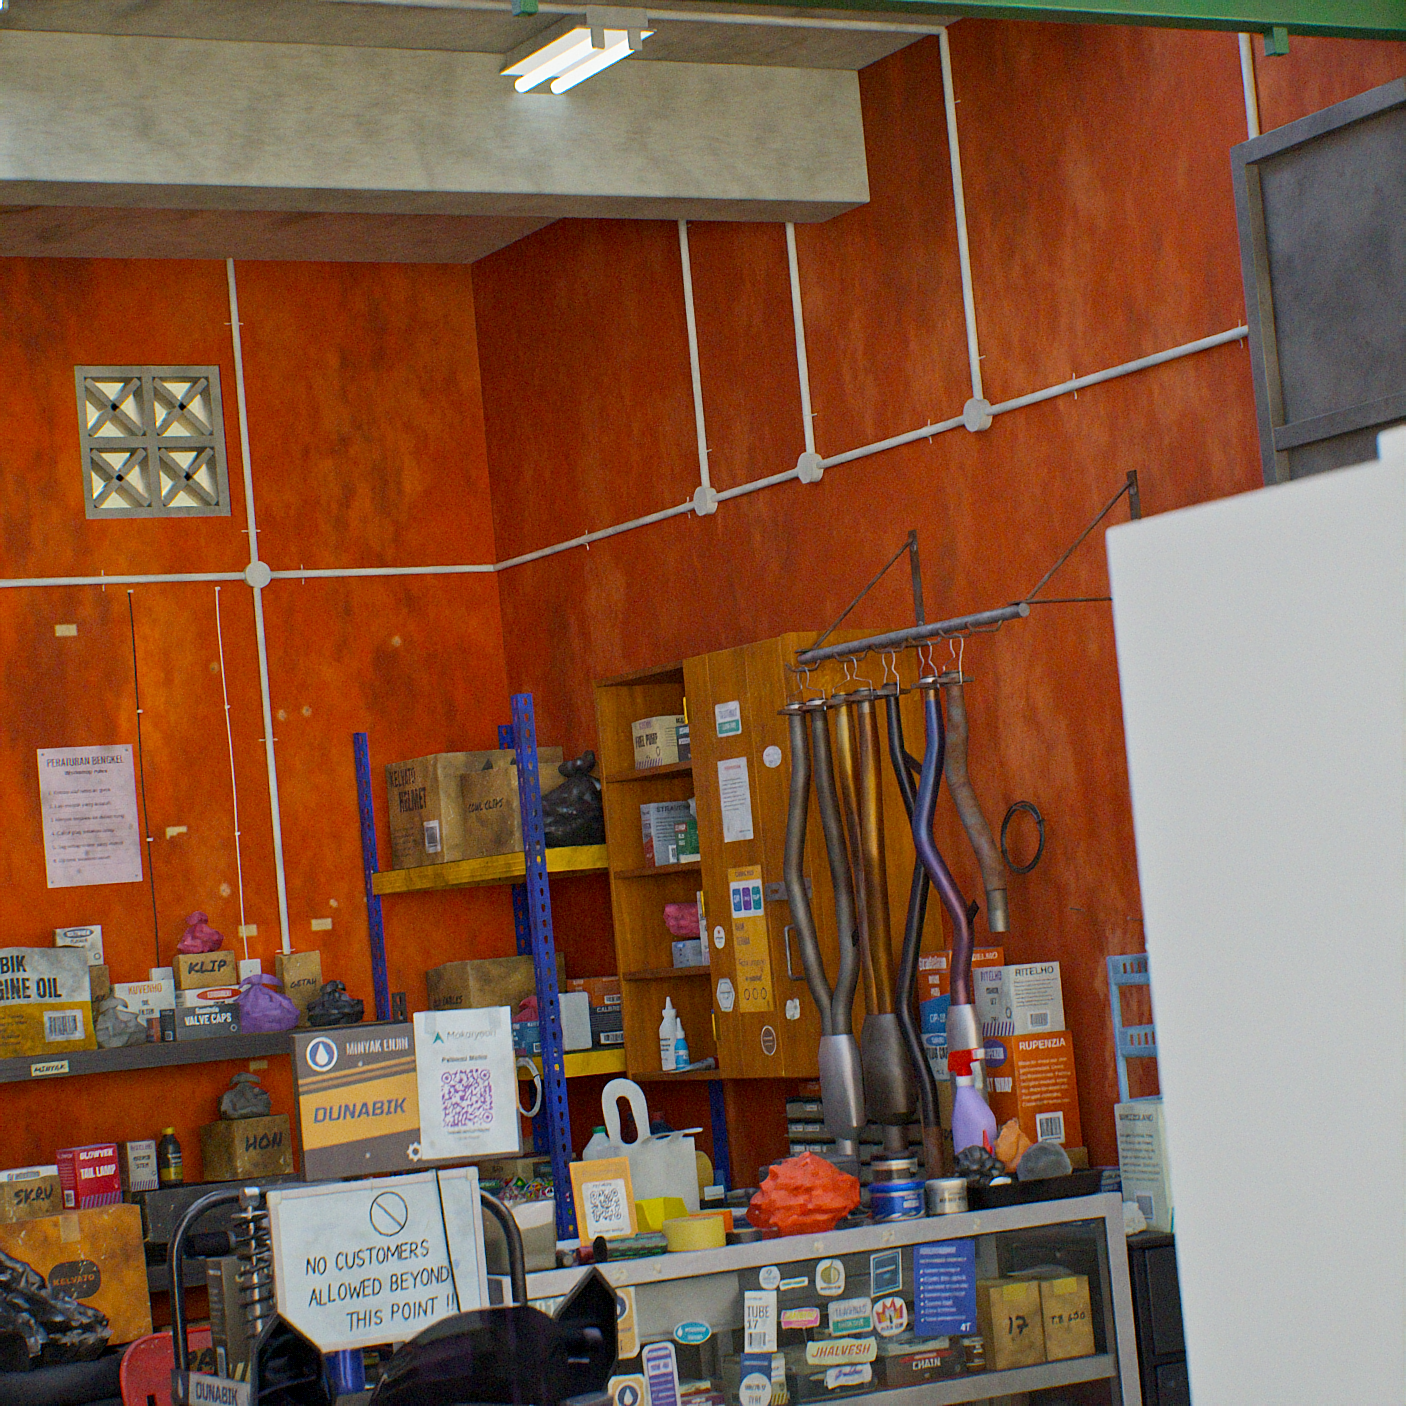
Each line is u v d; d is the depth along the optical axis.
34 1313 7.291
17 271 8.954
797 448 8.101
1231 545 2.047
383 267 9.451
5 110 6.825
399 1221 5.410
